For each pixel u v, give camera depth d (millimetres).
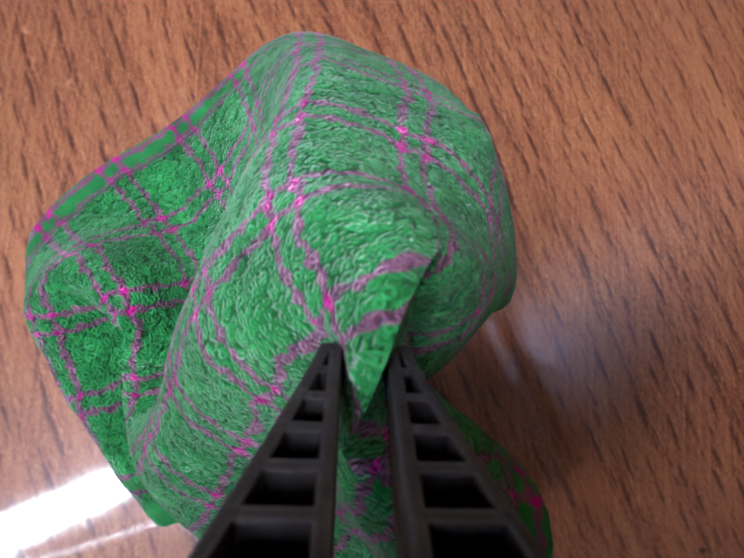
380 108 152
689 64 284
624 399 246
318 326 108
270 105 191
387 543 114
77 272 195
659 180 269
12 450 214
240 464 160
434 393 89
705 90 282
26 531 209
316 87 150
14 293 225
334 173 119
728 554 238
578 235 258
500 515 64
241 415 140
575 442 240
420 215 106
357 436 97
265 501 71
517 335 246
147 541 214
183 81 251
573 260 256
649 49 283
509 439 237
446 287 113
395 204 107
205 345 132
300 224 111
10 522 209
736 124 280
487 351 243
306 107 143
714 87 283
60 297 203
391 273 92
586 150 267
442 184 143
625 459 241
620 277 257
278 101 160
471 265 118
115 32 252
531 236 256
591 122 270
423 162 144
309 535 62
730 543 239
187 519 183
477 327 155
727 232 267
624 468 240
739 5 295
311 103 144
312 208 111
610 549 233
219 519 61
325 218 108
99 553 211
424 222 104
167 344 204
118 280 197
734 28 291
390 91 162
